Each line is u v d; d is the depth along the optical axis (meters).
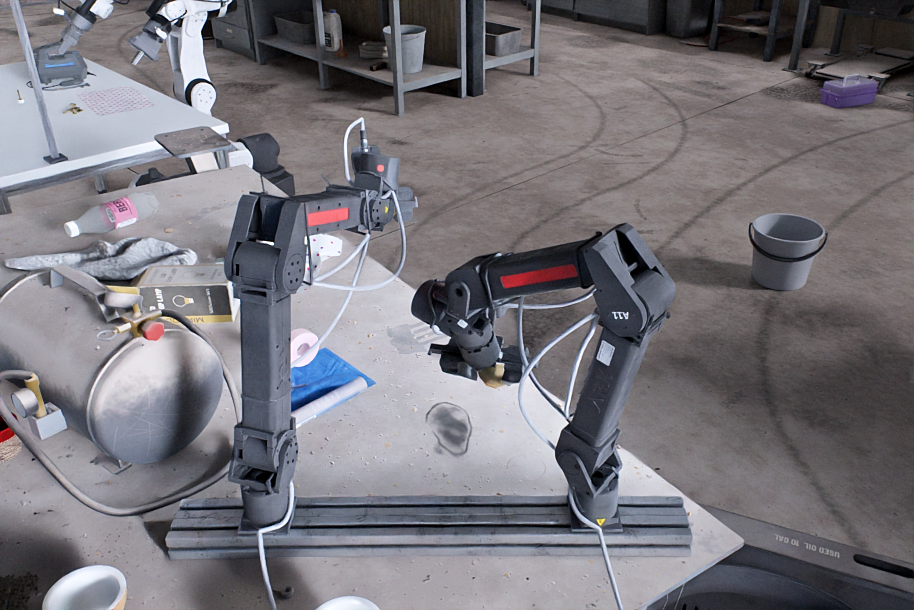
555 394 3.070
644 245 1.077
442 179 4.807
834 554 2.150
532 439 1.478
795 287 3.707
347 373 1.647
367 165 1.397
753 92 6.157
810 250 3.615
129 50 7.162
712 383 3.130
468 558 1.250
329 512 1.274
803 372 3.192
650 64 6.815
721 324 3.478
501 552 1.249
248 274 1.123
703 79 6.447
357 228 1.323
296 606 1.180
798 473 2.721
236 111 5.824
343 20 6.894
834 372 3.192
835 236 4.164
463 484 1.382
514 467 1.417
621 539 1.238
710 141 5.307
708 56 7.000
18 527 1.312
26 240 2.143
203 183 2.457
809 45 7.174
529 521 1.257
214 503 1.292
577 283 1.081
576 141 5.328
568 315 3.539
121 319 1.385
